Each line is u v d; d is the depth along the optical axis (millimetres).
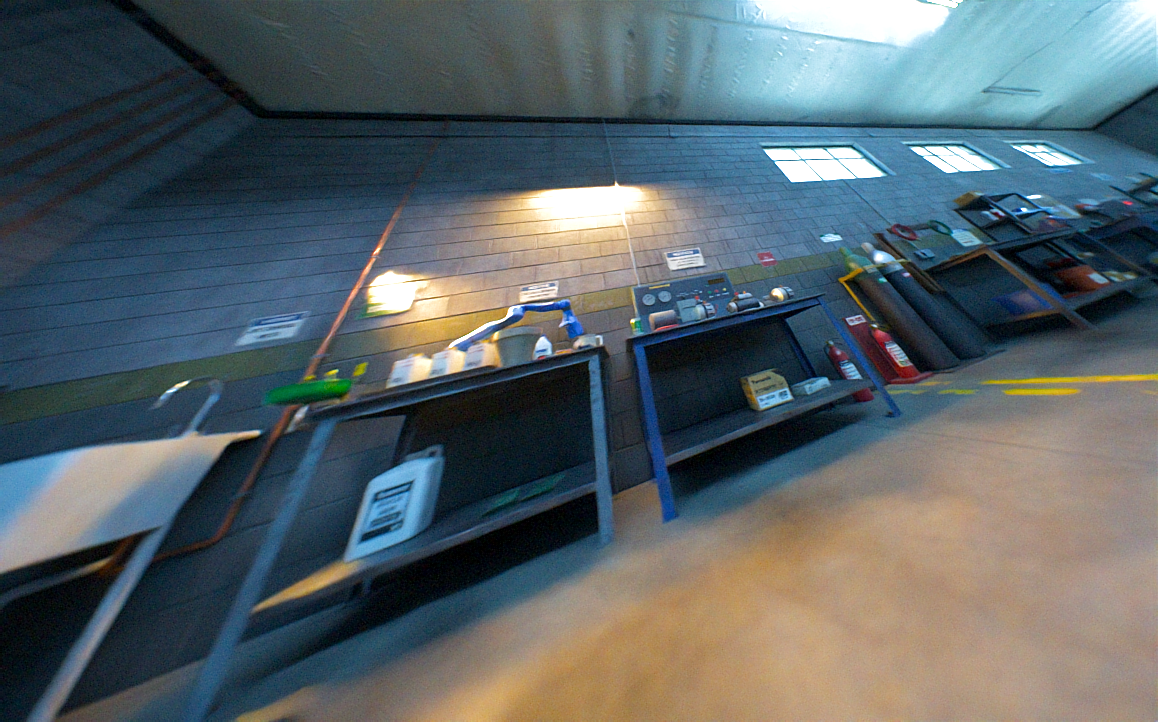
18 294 1603
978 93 5981
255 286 1832
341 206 2370
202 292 1759
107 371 1441
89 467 930
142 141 2182
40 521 846
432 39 2886
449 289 2026
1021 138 7053
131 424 1329
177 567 1091
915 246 3232
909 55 4672
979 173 5068
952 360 1988
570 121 3932
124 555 1092
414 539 1010
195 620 1025
